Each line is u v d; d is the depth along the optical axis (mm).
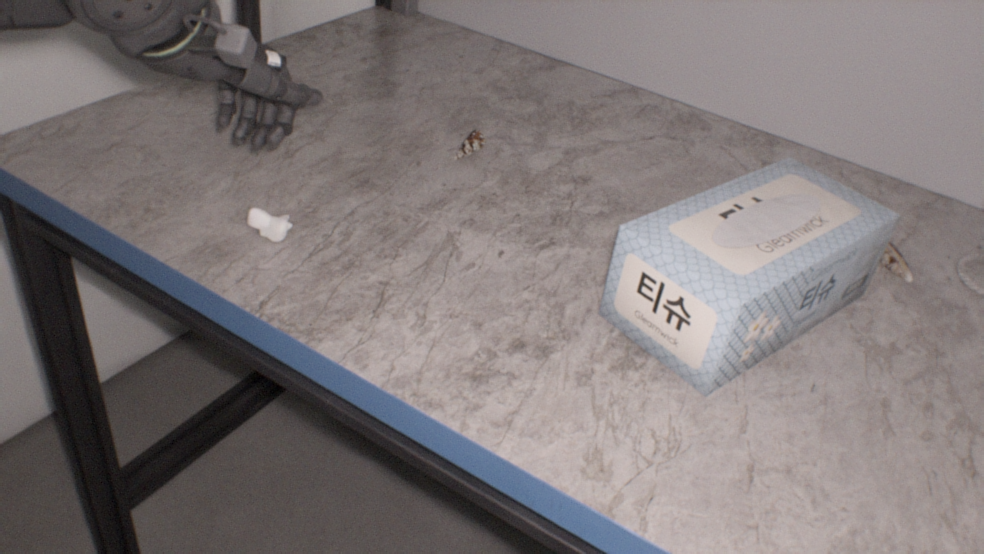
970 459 583
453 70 1038
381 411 585
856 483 552
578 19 1066
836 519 524
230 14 1438
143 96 883
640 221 624
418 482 1444
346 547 1321
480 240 735
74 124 817
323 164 810
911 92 889
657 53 1028
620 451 551
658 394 600
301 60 1008
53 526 1283
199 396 1544
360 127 883
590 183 843
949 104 874
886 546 511
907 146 917
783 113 977
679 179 874
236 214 723
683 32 998
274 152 818
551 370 608
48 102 1216
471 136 850
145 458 1131
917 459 577
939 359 674
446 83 1003
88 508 1073
